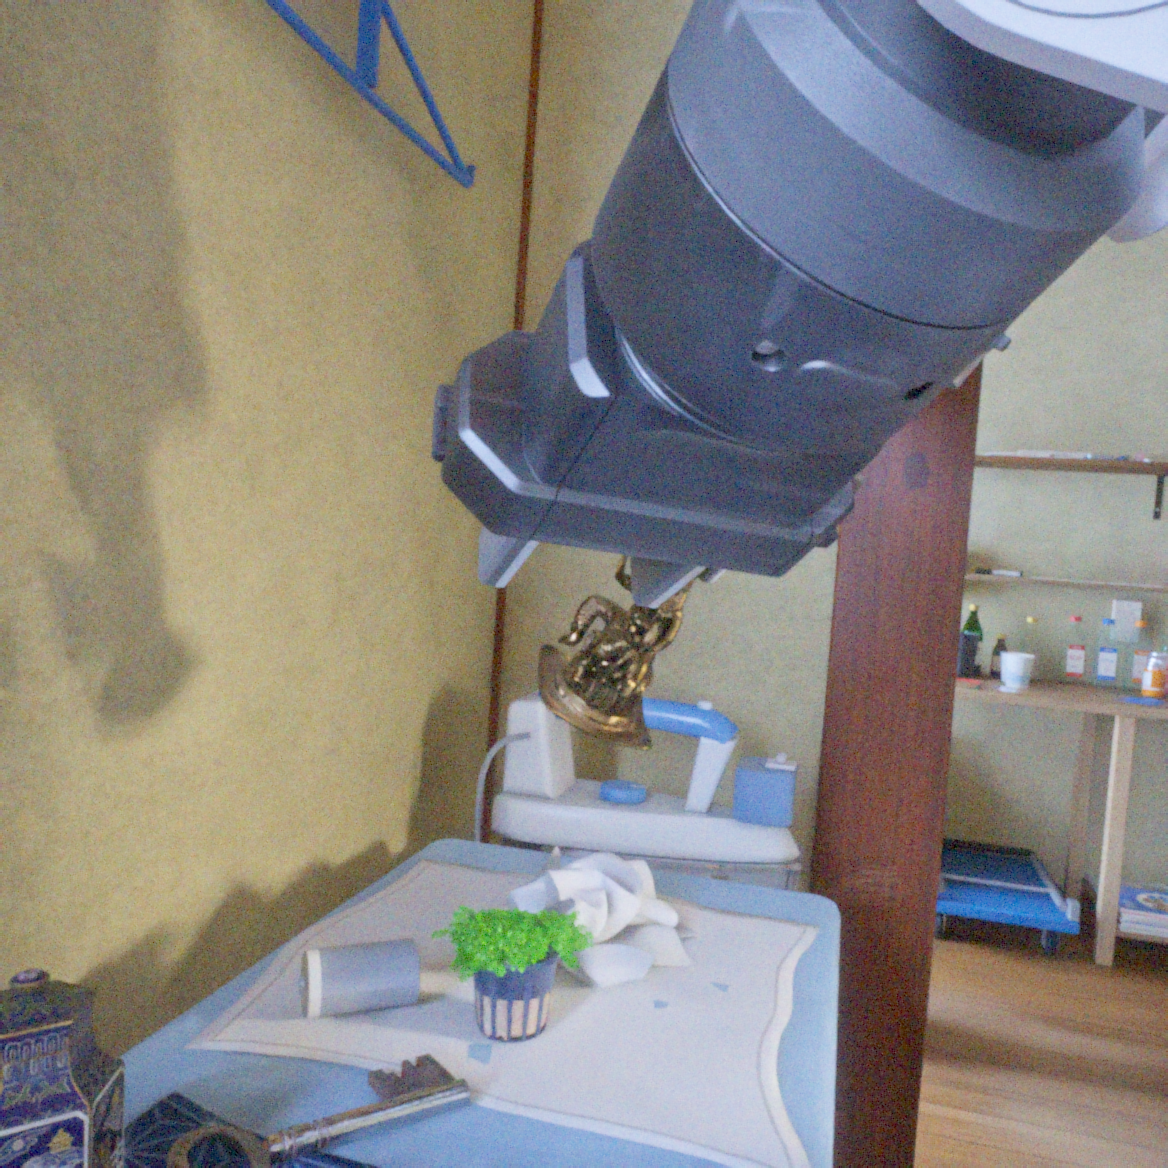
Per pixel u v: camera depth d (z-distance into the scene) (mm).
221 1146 408
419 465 895
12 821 481
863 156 152
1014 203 155
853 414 199
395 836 907
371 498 811
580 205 1088
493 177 1012
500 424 255
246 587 653
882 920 1019
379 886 715
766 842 857
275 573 684
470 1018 527
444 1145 420
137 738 562
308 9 670
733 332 187
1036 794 3045
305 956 514
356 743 819
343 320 746
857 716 1019
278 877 719
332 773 784
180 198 562
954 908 2600
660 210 186
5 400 458
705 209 176
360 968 514
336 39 706
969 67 147
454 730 1027
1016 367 3024
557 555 1107
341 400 752
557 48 1090
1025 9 118
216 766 636
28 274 465
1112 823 2590
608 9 1073
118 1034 566
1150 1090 1987
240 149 611
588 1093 464
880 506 1007
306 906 761
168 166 550
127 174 521
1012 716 3056
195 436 591
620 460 243
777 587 1045
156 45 534
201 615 609
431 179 873
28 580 479
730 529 269
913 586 1001
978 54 146
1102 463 2770
